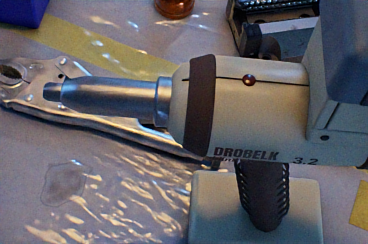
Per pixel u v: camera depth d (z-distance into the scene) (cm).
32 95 57.7
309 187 55.7
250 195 47.6
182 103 36.9
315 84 35.8
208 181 54.8
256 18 66.5
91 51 63.3
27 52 62.2
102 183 55.7
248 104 36.7
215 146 37.6
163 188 56.2
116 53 63.5
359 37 29.4
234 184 54.9
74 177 55.7
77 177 55.7
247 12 66.2
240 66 37.8
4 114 58.2
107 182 55.8
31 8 61.1
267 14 67.0
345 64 29.8
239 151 38.0
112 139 58.2
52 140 57.4
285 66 38.6
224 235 52.3
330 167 59.6
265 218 50.2
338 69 30.5
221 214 53.3
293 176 58.6
